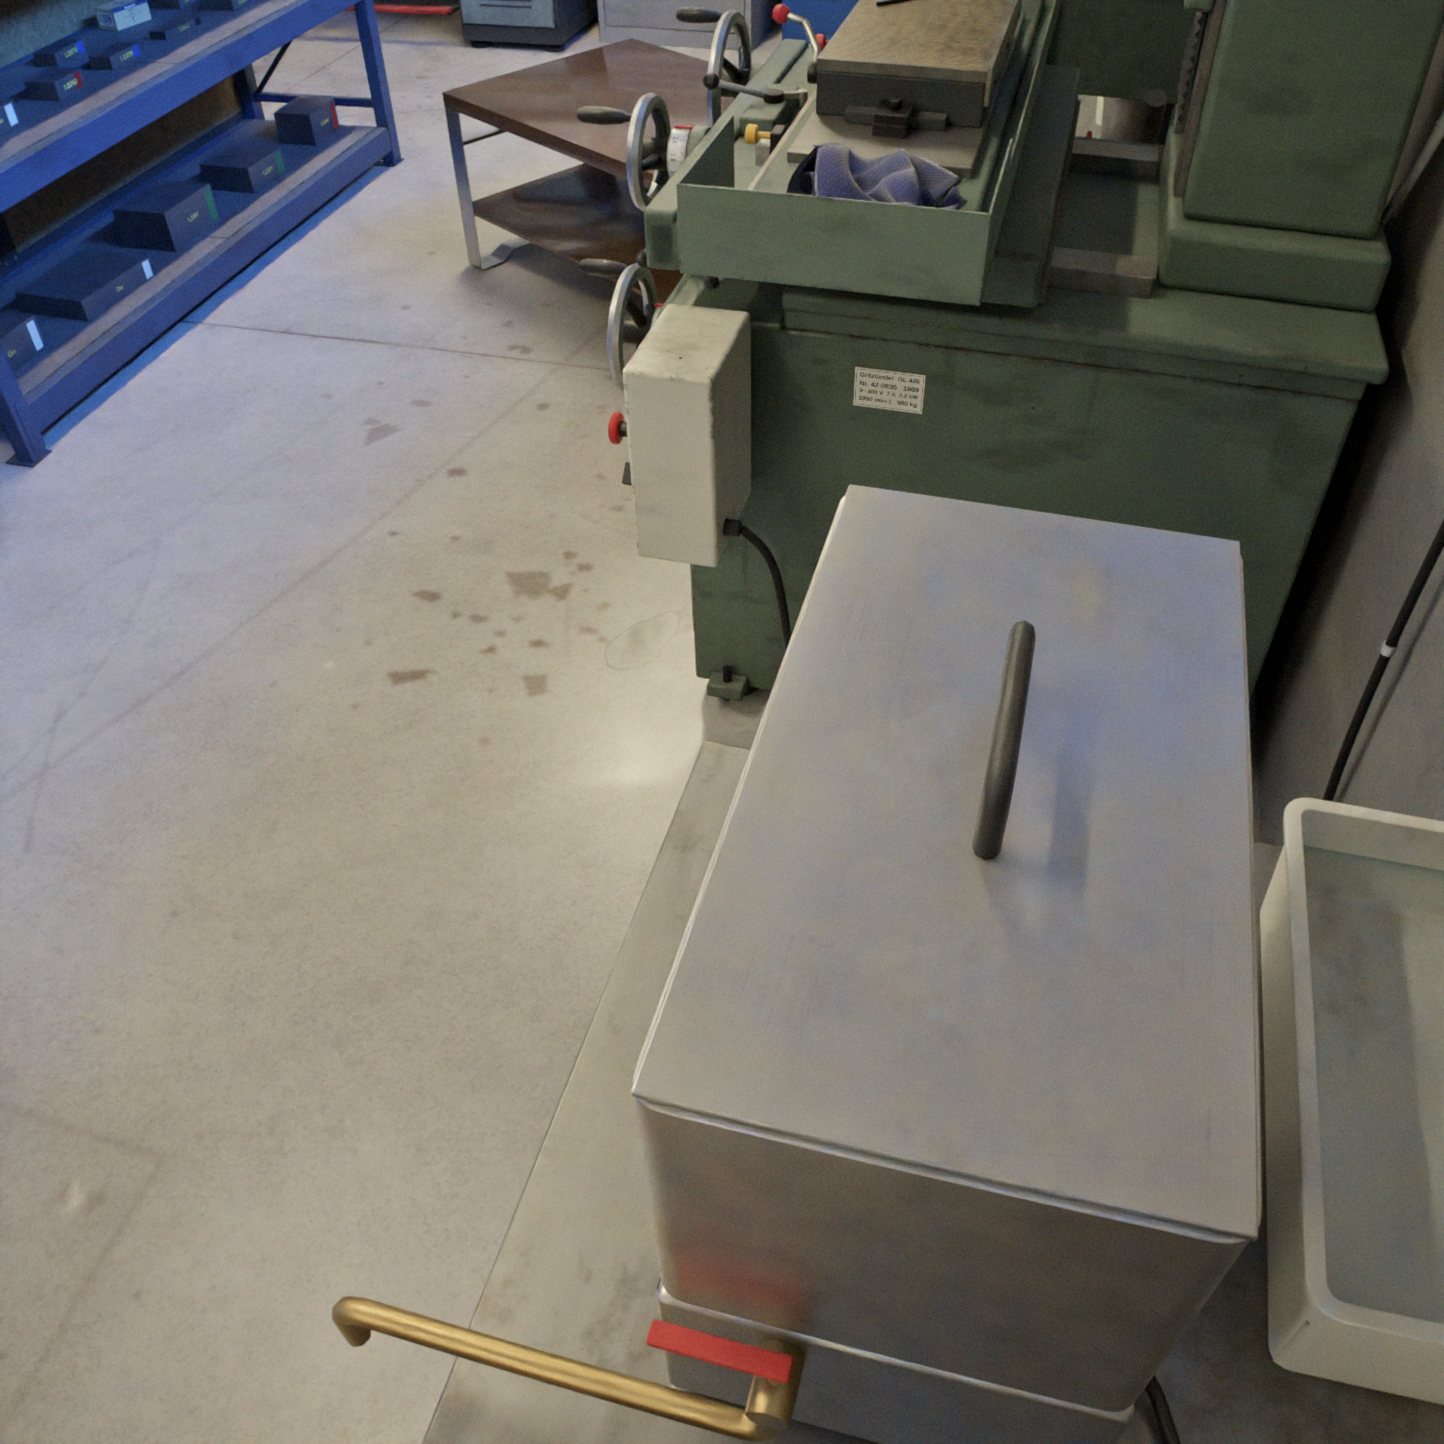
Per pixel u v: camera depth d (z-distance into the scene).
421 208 3.546
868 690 0.494
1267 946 0.711
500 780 1.935
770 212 1.171
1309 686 1.696
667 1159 0.391
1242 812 0.446
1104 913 0.415
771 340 1.587
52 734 2.020
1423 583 1.229
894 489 1.693
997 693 0.492
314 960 1.698
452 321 3.034
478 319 3.039
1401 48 1.299
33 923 1.745
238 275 3.253
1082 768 0.462
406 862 1.820
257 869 1.813
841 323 1.546
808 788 0.457
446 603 2.248
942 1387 0.469
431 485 2.521
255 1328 1.347
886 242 1.162
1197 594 0.535
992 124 1.489
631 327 1.720
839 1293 0.430
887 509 0.582
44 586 2.305
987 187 1.363
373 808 1.897
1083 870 0.428
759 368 1.620
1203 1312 0.584
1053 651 0.509
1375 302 1.460
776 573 1.629
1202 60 1.380
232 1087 1.560
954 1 1.613
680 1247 0.438
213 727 2.027
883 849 0.436
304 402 2.768
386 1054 1.593
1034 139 1.637
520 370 2.853
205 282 3.036
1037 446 1.591
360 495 2.500
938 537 0.566
